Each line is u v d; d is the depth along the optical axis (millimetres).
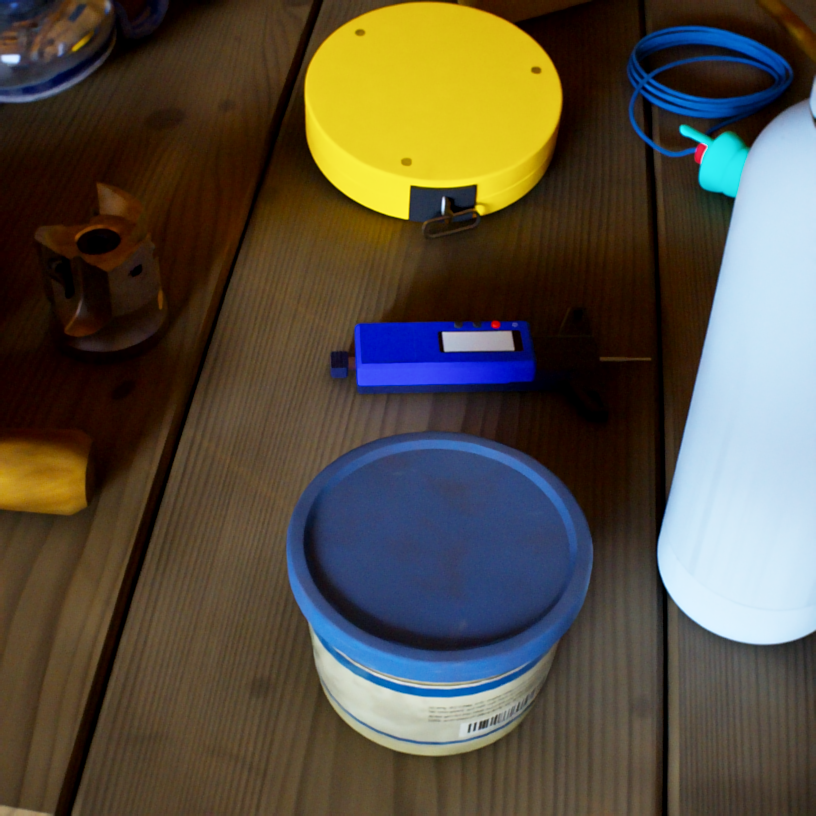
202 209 642
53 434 504
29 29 660
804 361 383
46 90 683
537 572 419
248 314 590
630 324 593
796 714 455
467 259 621
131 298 549
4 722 443
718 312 410
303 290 602
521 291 606
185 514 511
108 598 482
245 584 489
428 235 623
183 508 513
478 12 676
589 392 553
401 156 622
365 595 411
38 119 694
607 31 773
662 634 482
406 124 633
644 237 637
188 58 738
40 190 650
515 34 668
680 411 557
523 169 629
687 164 681
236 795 429
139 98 709
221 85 719
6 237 624
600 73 739
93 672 460
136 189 652
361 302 598
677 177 672
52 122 692
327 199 649
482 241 630
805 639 478
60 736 441
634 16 788
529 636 400
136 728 445
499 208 642
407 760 440
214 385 559
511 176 627
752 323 390
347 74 649
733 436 418
